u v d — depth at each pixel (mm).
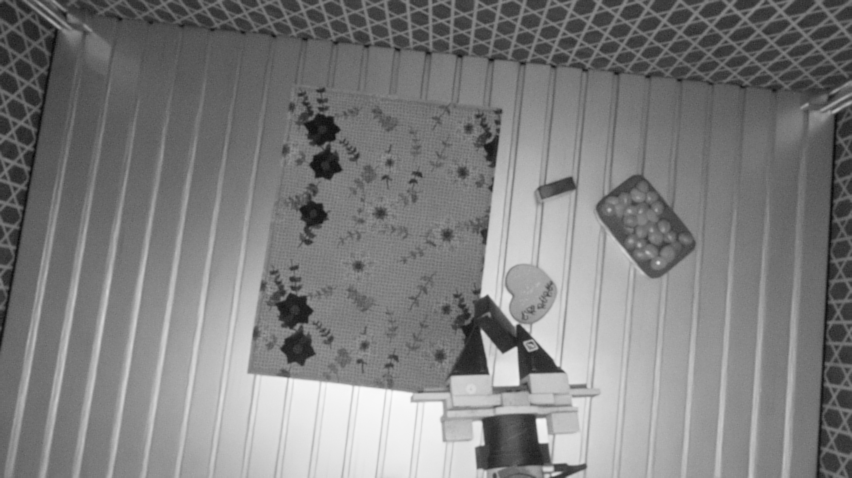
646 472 1091
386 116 1151
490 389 760
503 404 745
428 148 1145
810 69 1066
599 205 1108
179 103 1158
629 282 1135
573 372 1107
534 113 1154
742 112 1160
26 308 1122
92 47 1169
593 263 1126
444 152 1144
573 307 1119
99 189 1143
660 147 1147
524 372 791
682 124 1151
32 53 1119
